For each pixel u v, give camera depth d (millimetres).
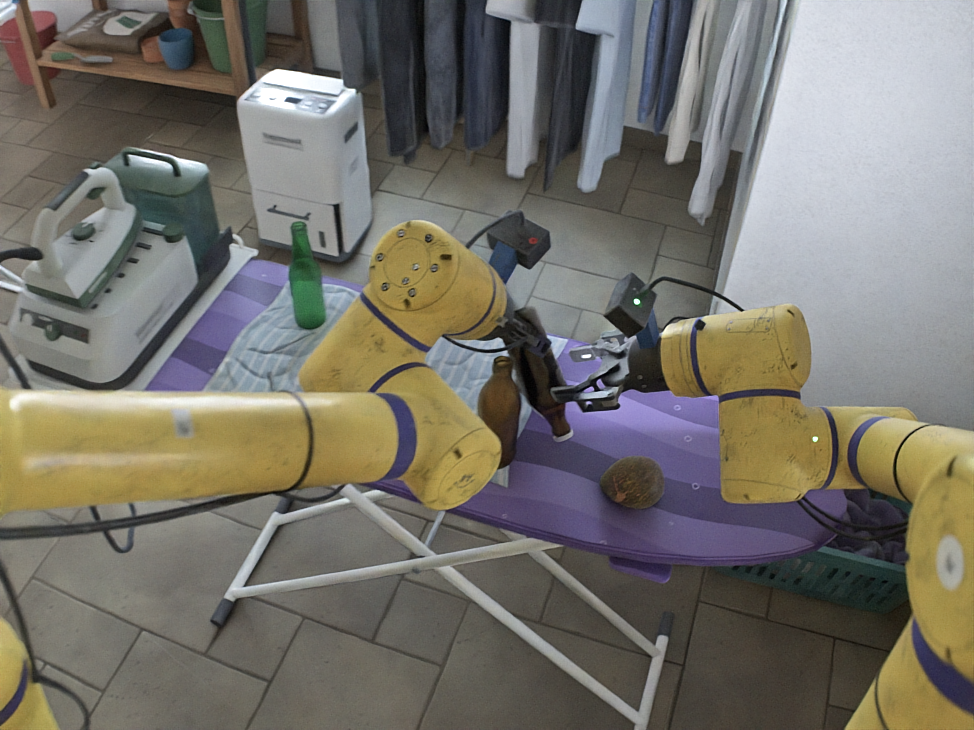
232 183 3088
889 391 1932
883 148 1544
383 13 1992
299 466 726
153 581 1968
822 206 1676
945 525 448
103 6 3601
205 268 1474
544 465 1249
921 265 1681
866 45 1424
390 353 910
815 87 1514
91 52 3340
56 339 1271
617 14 1904
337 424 756
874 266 1725
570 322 2617
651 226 2960
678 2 1916
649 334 1073
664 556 1154
